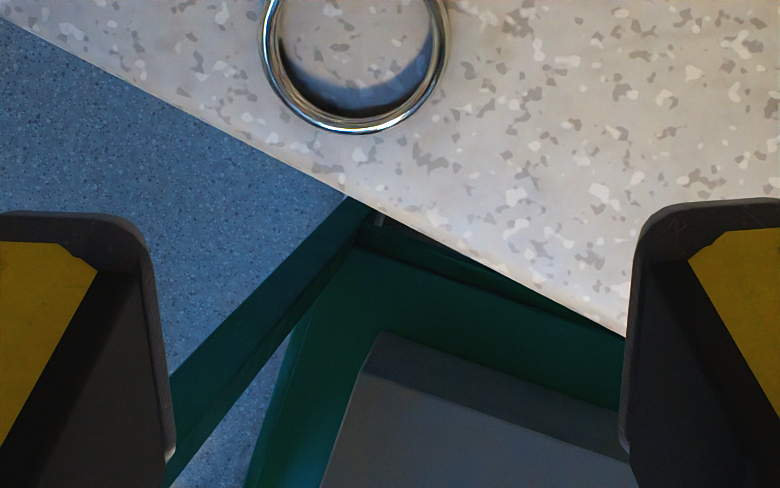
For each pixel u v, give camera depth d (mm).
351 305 941
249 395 1203
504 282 943
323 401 959
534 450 842
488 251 208
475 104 203
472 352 938
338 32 203
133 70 209
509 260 208
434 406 843
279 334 700
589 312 209
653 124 201
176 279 1188
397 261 932
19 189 1188
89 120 1167
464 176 206
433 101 204
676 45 198
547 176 204
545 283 208
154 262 1187
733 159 201
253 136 209
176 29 206
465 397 860
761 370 78
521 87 202
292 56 205
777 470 71
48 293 85
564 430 860
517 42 201
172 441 100
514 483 848
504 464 846
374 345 903
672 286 87
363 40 203
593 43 199
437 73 198
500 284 944
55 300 84
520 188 205
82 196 1182
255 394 1203
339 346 949
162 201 1174
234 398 615
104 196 1180
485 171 205
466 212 207
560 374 934
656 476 91
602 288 207
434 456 851
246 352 626
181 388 560
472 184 206
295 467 972
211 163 1162
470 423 843
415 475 855
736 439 74
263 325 671
